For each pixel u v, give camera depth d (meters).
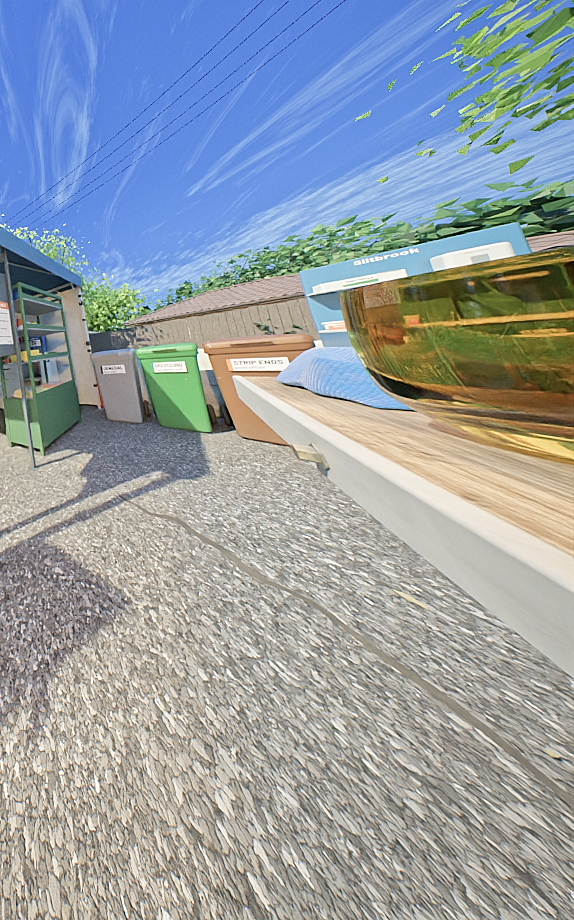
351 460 0.120
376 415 0.166
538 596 0.079
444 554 0.098
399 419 0.160
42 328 2.215
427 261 1.738
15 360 2.181
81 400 3.246
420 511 0.098
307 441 0.155
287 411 0.174
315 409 0.178
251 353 1.784
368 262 1.828
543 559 0.077
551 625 0.081
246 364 1.797
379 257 1.809
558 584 0.074
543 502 0.098
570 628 0.077
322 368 0.204
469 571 0.093
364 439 0.134
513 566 0.080
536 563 0.077
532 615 0.084
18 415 2.038
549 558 0.078
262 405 0.220
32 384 1.911
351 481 0.128
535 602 0.081
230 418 2.095
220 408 2.165
